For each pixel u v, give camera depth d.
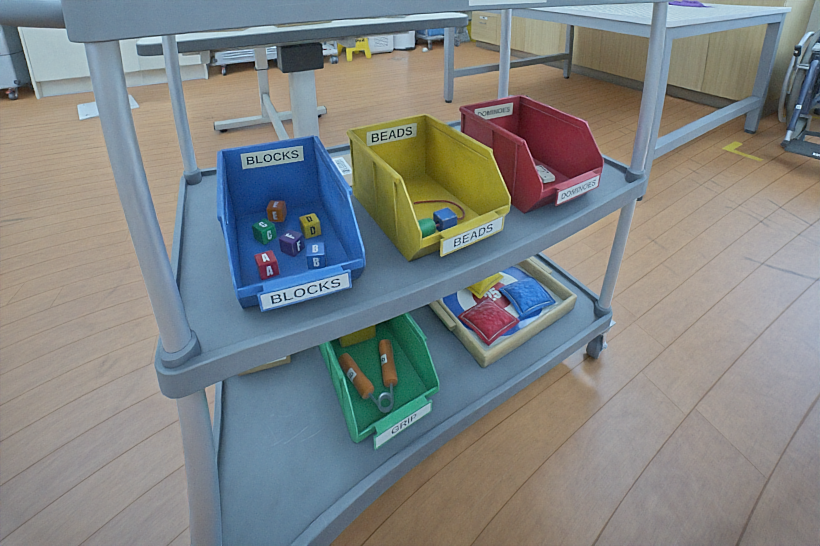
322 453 0.508
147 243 0.291
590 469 0.598
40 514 0.599
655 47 0.585
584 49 3.121
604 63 2.947
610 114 2.303
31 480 0.632
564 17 1.638
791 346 0.804
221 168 0.496
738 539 0.562
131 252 1.121
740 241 1.100
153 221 0.296
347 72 3.527
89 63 0.253
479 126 0.683
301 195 0.617
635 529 0.552
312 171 0.617
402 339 0.662
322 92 2.936
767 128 1.939
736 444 0.645
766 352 0.786
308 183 0.618
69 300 0.937
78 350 0.809
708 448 0.635
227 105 2.639
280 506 0.465
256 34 0.880
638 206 1.330
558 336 0.682
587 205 0.590
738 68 2.112
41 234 1.196
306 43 1.069
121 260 1.083
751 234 1.129
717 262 1.019
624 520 0.557
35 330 0.864
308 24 0.996
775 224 1.175
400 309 0.418
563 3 0.433
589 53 3.077
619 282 0.977
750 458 0.633
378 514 0.552
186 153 0.664
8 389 0.756
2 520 0.604
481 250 0.505
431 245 0.466
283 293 0.371
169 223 1.289
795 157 1.616
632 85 2.796
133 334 0.840
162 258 0.302
